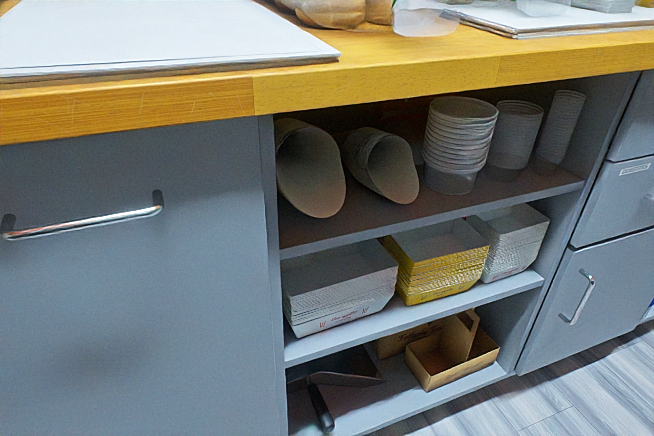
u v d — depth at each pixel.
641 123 0.694
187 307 0.534
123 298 0.491
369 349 1.105
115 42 0.429
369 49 0.490
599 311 1.026
